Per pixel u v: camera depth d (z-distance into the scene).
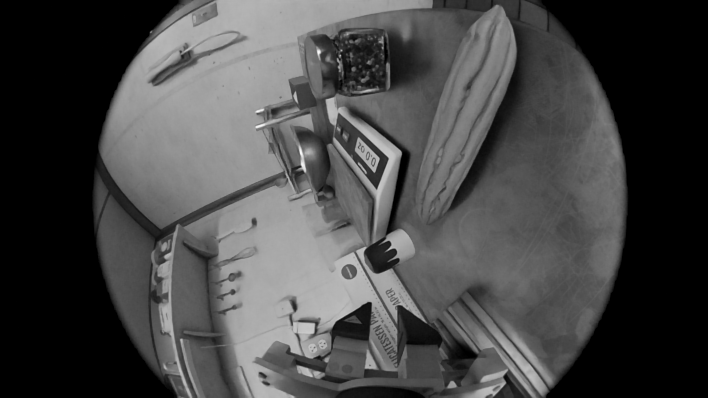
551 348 0.059
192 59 0.376
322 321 0.562
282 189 0.997
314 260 0.722
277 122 0.591
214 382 0.290
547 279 0.074
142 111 0.339
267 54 0.548
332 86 0.141
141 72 0.217
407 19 0.098
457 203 0.145
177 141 0.556
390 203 0.250
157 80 0.306
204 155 0.693
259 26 0.440
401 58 0.129
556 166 0.058
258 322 0.540
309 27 0.538
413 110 0.150
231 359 0.421
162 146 0.513
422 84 0.125
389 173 0.200
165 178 0.611
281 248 0.757
